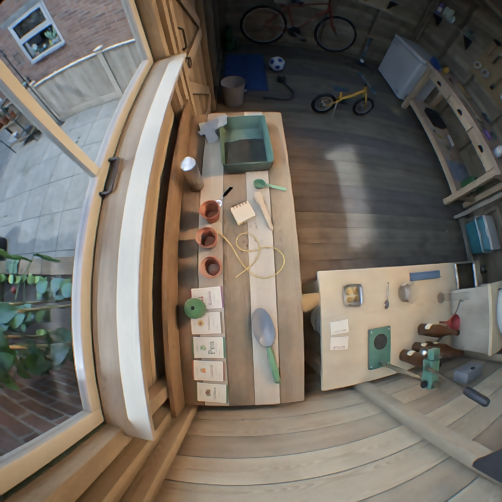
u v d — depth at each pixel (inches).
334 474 13.51
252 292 31.42
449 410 17.20
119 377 13.39
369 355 33.19
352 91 86.00
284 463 16.60
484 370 22.19
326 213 70.04
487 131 41.29
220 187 34.59
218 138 36.75
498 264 58.15
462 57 42.56
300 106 80.56
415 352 33.72
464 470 6.59
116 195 16.35
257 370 29.16
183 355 29.18
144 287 25.16
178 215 32.23
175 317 28.88
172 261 29.14
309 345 55.84
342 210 70.54
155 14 13.63
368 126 80.42
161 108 18.58
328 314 34.96
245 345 29.86
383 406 24.22
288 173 35.58
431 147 81.54
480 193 62.11
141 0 10.74
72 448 7.65
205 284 31.41
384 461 13.30
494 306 24.12
